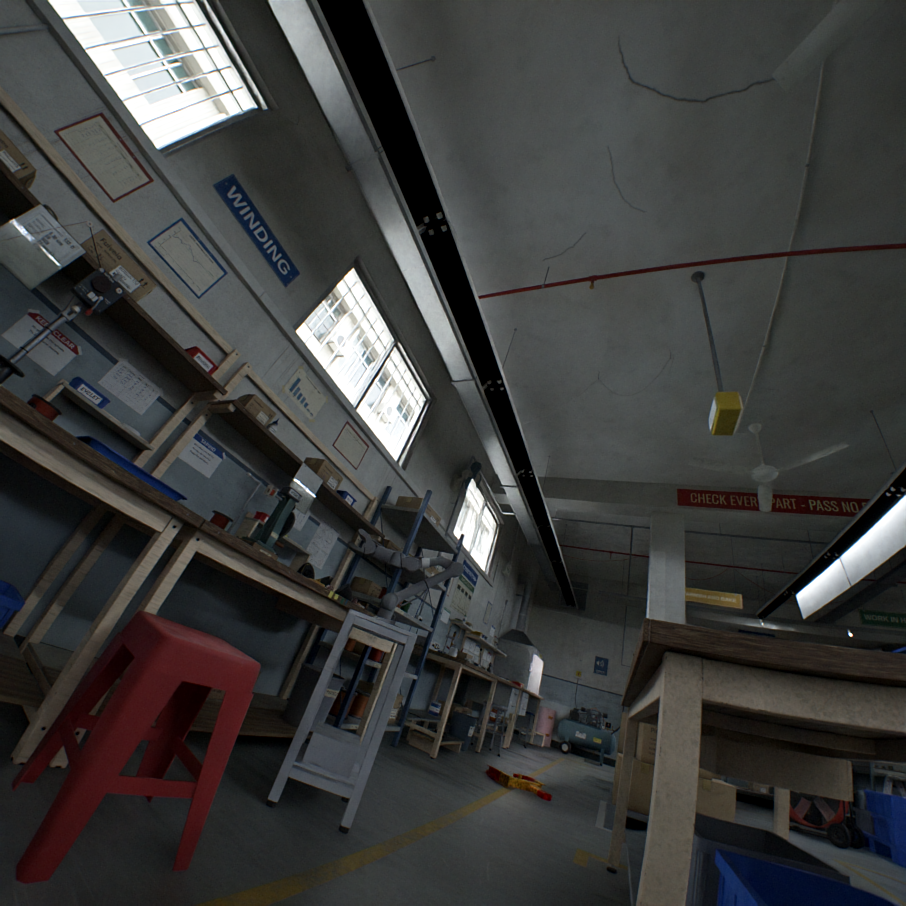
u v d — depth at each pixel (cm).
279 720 162.5
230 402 161.1
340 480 229.0
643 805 199.2
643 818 193.4
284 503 156.3
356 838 105.1
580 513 561.8
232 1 159.1
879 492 241.7
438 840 123.1
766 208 190.3
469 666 291.2
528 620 758.9
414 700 356.8
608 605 723.9
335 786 111.7
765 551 484.6
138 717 62.2
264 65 182.6
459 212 255.7
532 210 239.3
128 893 49.8
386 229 235.0
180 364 146.8
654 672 68.3
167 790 63.9
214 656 76.7
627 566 672.1
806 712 38.6
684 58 151.1
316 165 224.5
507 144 211.2
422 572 279.6
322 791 132.1
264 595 205.1
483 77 185.8
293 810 108.3
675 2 134.6
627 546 604.3
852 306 211.3
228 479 185.1
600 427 393.0
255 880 68.2
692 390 314.8
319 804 119.9
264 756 143.8
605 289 268.3
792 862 64.4
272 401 207.4
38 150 105.7
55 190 112.7
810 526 357.2
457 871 103.6
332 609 162.4
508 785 235.0
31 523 114.4
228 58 171.9
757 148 169.5
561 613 749.0
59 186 113.6
